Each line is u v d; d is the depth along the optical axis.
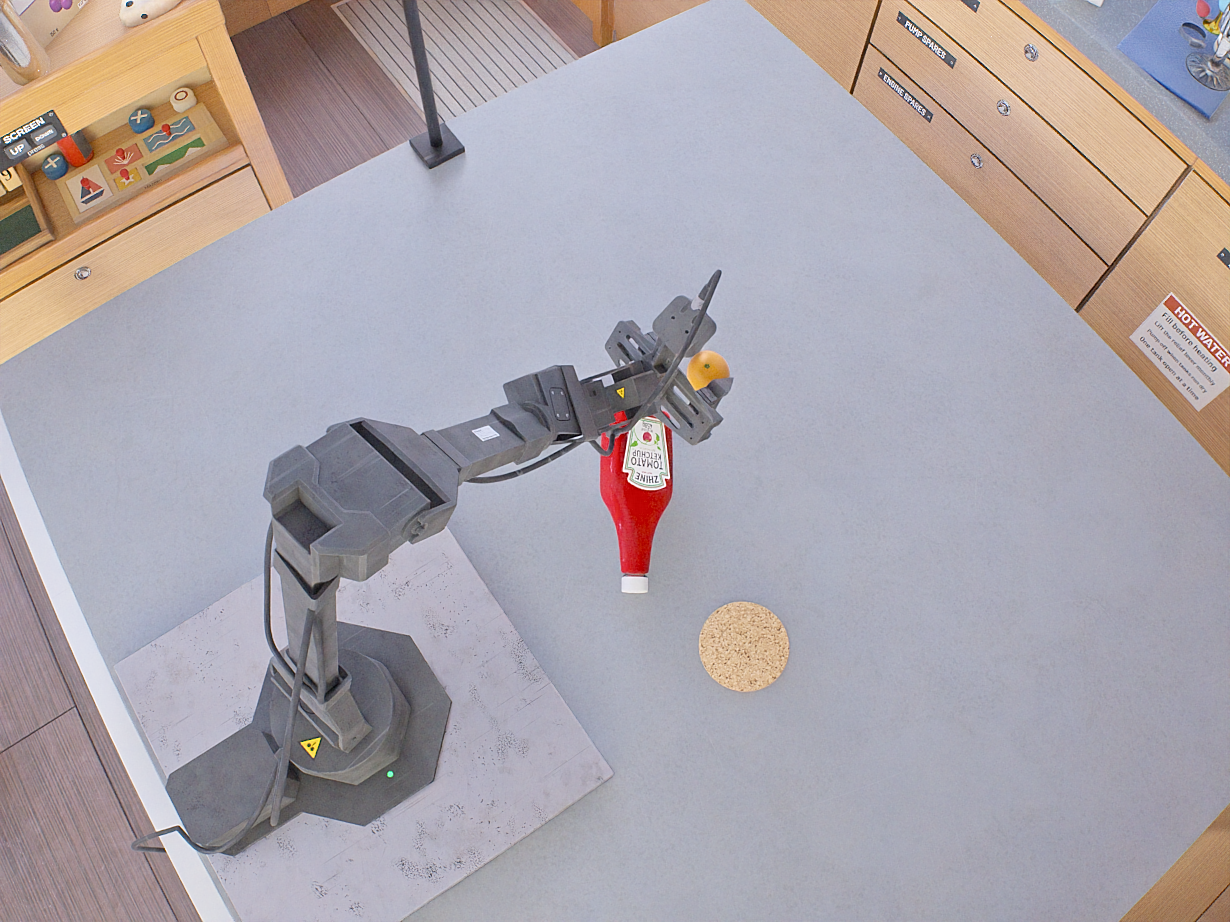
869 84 1.659
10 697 1.683
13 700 1.681
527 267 1.209
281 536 0.610
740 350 1.164
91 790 1.618
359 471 0.623
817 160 1.298
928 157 1.633
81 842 1.577
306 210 1.244
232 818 0.856
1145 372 1.448
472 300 1.187
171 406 1.116
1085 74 1.244
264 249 1.216
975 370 1.160
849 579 1.043
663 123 1.320
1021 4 1.270
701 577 1.041
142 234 1.428
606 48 1.384
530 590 1.031
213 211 1.486
